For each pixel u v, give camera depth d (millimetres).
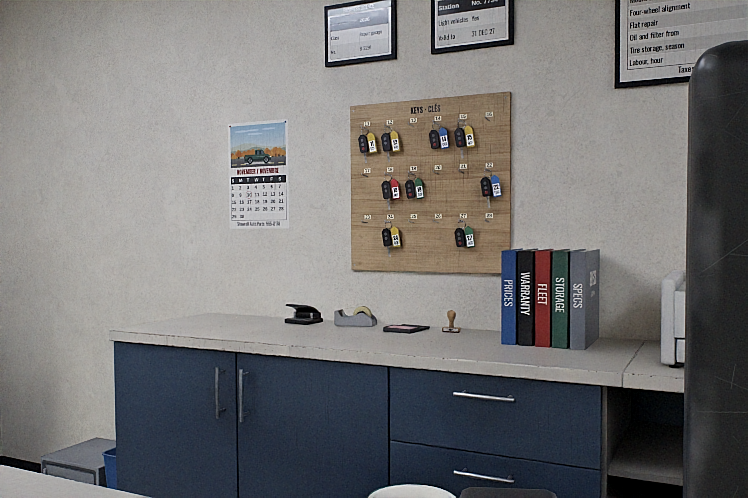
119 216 3286
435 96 2568
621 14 2260
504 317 2196
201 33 3032
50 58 3449
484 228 2488
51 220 3490
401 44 2620
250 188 2947
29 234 3566
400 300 2662
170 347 2449
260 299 2948
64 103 3418
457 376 1982
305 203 2832
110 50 3271
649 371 1787
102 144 3317
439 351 2087
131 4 3203
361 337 2356
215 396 2369
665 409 2238
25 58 3529
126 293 3285
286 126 2857
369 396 2109
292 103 2841
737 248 136
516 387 1908
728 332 139
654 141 2245
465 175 2512
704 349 142
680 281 1963
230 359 2335
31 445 3620
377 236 2677
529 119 2419
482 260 2496
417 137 2588
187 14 3062
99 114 3318
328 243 2792
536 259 2145
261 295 2945
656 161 2244
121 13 3232
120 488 2582
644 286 2275
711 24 2147
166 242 3165
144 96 3189
